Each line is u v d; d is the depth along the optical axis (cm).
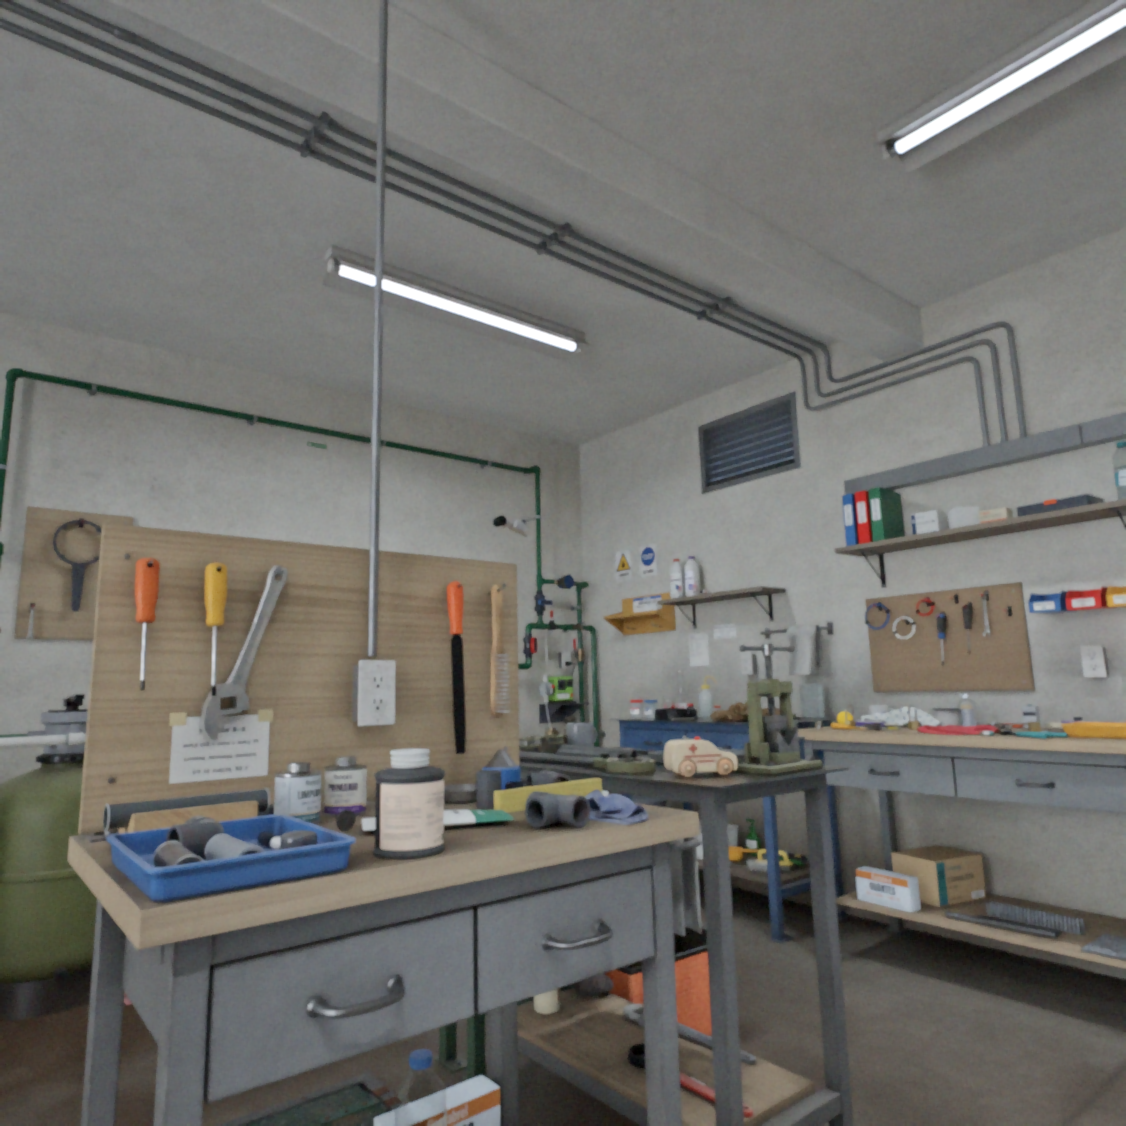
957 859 291.1
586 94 216.2
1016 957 291.0
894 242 293.0
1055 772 237.3
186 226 273.0
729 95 217.8
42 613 323.0
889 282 322.5
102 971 108.6
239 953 81.1
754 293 293.1
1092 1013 241.4
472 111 197.6
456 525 459.3
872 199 266.4
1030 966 281.7
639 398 446.7
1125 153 245.8
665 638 451.7
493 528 475.8
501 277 311.6
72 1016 256.6
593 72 208.5
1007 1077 204.1
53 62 201.3
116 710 116.3
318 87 188.4
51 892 261.0
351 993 87.9
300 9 170.1
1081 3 190.5
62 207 260.8
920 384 343.0
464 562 158.8
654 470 471.0
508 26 193.4
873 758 283.8
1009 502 309.6
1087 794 230.3
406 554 150.7
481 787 131.7
